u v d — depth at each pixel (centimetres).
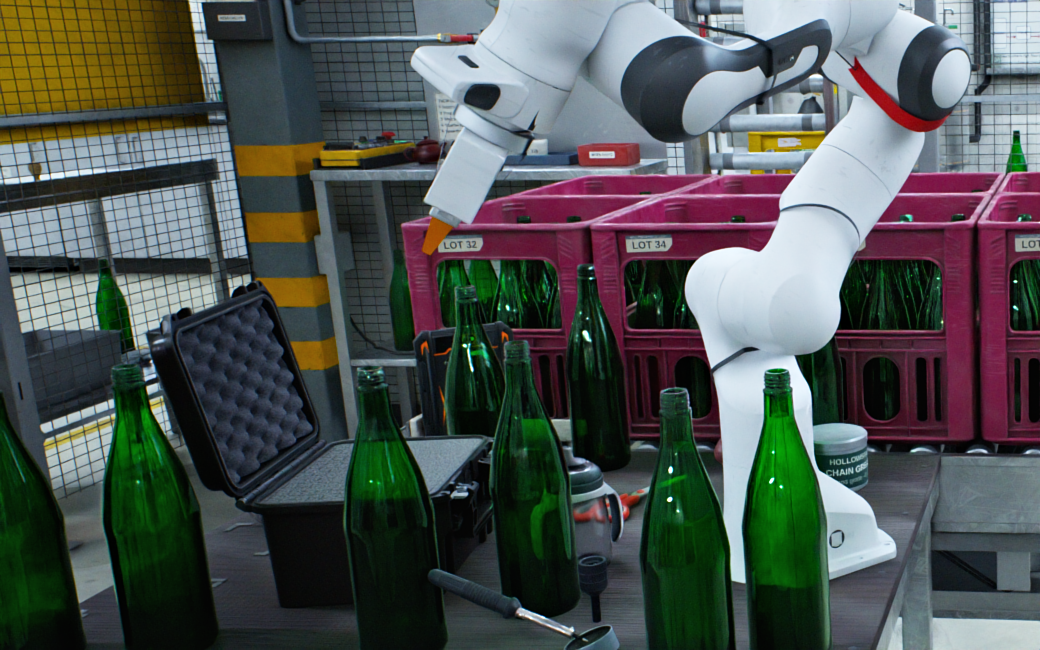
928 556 201.8
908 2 767.9
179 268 790.7
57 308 688.5
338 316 401.3
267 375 165.8
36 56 355.7
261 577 163.9
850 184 155.1
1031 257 201.0
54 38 361.7
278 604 155.8
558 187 269.8
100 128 377.6
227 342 157.5
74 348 380.9
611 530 176.9
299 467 163.6
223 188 767.8
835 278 152.0
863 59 152.2
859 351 207.4
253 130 399.1
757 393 155.0
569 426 214.0
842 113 787.3
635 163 397.3
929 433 210.5
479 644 144.0
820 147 158.4
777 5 133.9
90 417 366.6
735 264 153.7
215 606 155.8
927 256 203.5
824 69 158.2
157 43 392.5
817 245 151.6
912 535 173.4
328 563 153.5
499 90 114.5
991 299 203.0
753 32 138.5
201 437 147.8
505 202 245.0
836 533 161.8
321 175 390.5
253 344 164.6
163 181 403.7
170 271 791.8
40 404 370.0
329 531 152.4
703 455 208.5
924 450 209.6
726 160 388.0
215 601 157.2
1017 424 208.3
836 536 161.9
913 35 150.0
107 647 145.9
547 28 114.8
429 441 174.4
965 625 296.5
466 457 166.0
